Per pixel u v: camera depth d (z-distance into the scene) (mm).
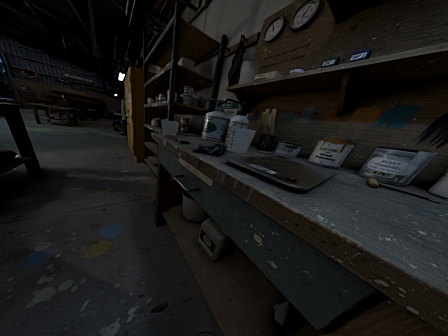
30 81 9214
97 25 5029
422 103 419
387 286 109
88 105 11299
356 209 191
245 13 939
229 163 334
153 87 1900
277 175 246
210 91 1336
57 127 4284
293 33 688
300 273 185
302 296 186
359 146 534
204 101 1436
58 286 593
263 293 559
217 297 522
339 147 459
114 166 1973
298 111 698
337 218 159
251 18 904
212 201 348
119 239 857
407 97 439
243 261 684
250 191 215
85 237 835
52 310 523
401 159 359
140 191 1435
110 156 2375
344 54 547
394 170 370
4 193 1094
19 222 864
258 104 884
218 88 1235
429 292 94
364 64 387
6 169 1129
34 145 2317
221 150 398
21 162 1289
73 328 488
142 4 1426
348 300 147
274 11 780
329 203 196
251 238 252
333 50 572
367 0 489
